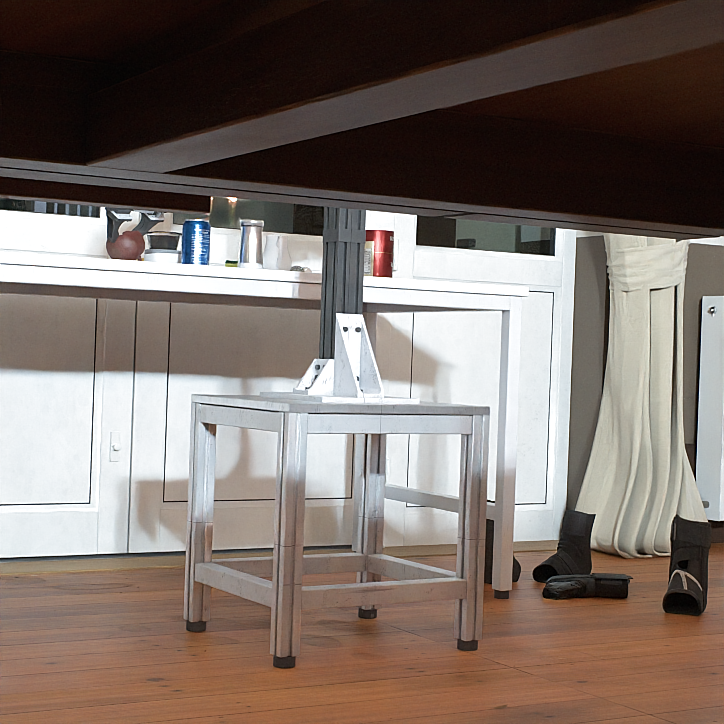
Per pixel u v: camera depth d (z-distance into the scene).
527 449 4.596
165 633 2.908
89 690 2.404
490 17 0.506
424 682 2.554
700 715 2.385
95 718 2.225
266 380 4.121
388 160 0.967
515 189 1.019
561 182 1.039
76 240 3.816
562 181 1.039
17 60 0.842
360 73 0.583
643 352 4.309
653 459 4.386
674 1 0.427
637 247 4.301
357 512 4.072
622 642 2.988
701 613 3.376
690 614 3.342
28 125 0.846
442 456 4.438
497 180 1.011
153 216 3.151
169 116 0.753
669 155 1.088
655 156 1.081
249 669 2.607
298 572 2.631
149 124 0.776
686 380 4.693
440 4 0.534
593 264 4.574
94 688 2.420
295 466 2.631
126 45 0.818
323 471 4.218
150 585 3.489
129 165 0.854
